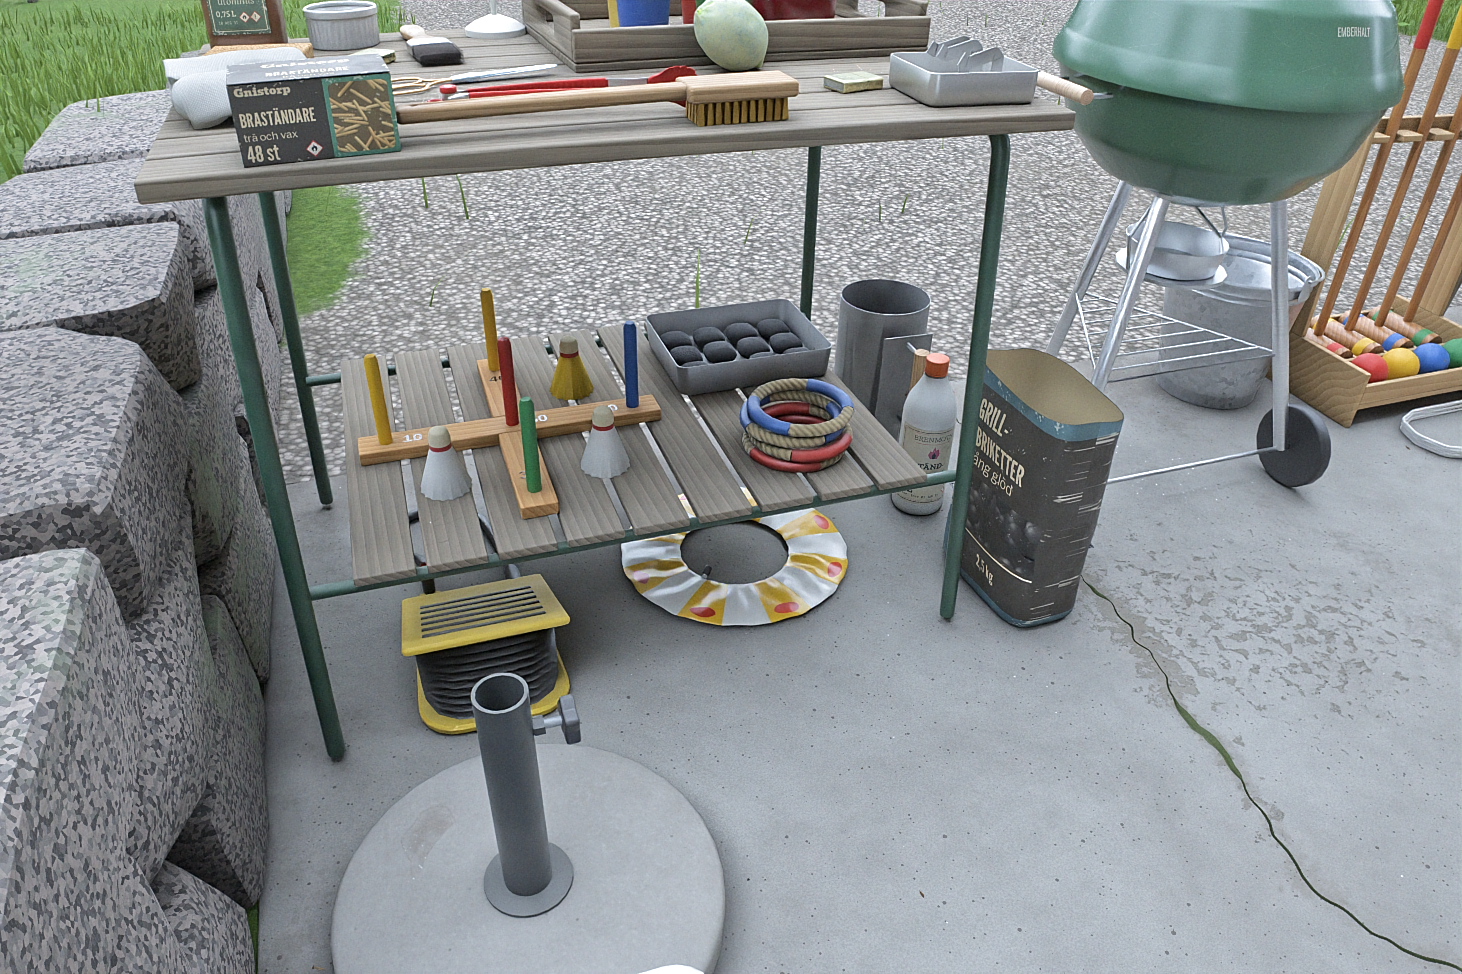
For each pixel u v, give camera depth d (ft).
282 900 3.478
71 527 2.552
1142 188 4.766
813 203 5.335
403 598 4.840
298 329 4.819
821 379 4.968
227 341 4.941
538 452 4.242
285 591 4.857
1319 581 5.108
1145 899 3.562
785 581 4.953
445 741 4.111
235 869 3.234
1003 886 3.605
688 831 3.530
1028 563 4.544
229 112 3.015
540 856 3.185
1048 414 4.772
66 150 5.098
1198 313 6.283
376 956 3.092
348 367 4.964
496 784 2.952
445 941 3.137
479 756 3.824
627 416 4.532
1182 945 3.410
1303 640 4.730
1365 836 3.792
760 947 3.392
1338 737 4.218
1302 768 4.075
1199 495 5.745
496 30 4.272
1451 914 3.502
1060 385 4.662
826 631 4.726
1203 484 5.841
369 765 3.993
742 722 4.240
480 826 3.504
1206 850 3.739
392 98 2.760
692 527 4.040
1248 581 5.097
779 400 4.530
